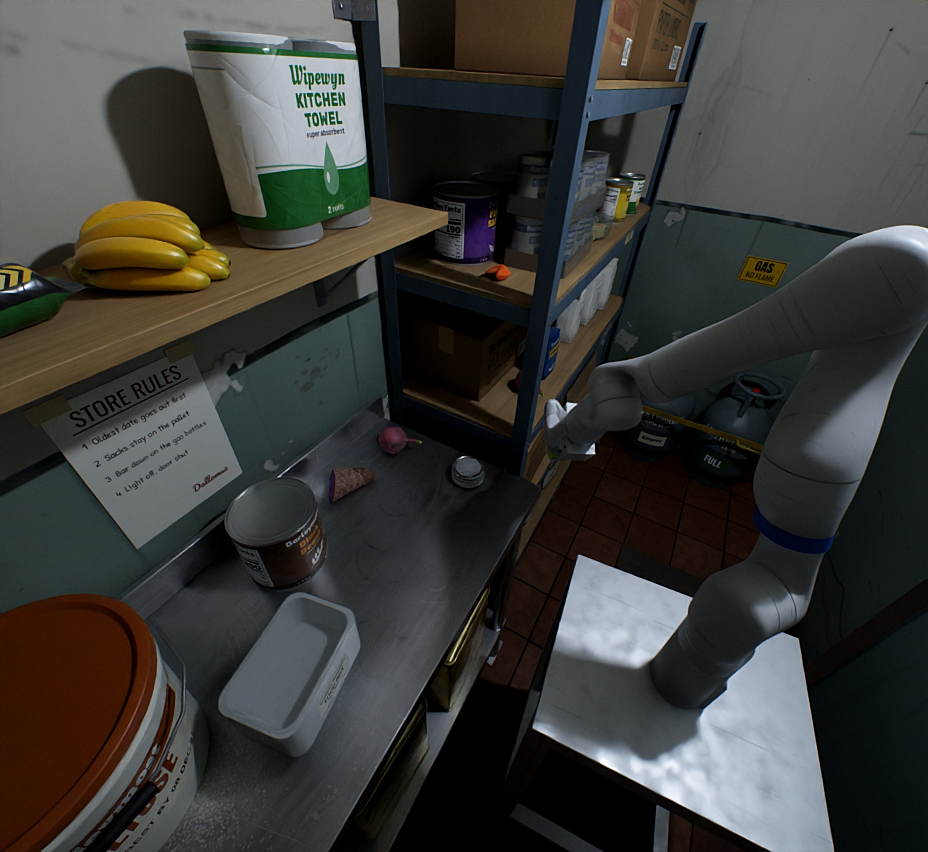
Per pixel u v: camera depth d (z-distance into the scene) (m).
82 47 0.470
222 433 0.800
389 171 0.946
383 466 1.070
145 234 0.435
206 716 0.651
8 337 0.383
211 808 0.573
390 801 1.015
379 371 1.178
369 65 0.767
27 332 0.391
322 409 1.026
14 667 0.467
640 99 0.909
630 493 2.200
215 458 0.806
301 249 0.592
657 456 2.357
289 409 0.931
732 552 1.953
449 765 1.312
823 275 0.379
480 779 1.290
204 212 0.640
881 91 1.460
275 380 0.869
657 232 2.023
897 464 1.393
